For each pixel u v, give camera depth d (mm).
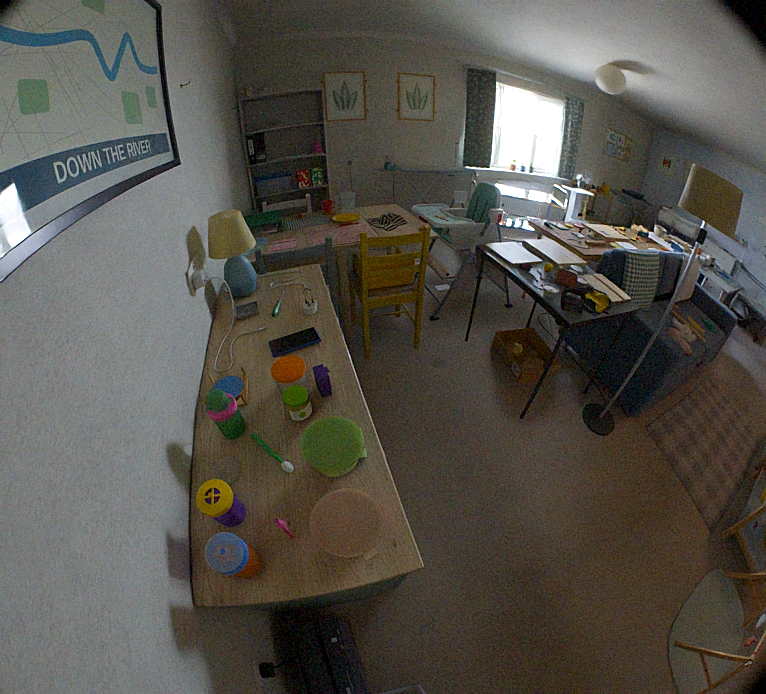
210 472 614
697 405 1524
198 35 751
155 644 247
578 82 2410
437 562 1112
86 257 340
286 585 447
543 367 1770
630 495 1184
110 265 415
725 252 2356
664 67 827
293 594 436
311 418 725
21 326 201
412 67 2273
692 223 2798
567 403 1686
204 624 399
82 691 81
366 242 1468
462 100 2620
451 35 1868
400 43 2049
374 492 586
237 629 509
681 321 1603
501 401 1733
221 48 1252
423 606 975
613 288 1313
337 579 459
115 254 432
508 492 1321
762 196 1376
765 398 1391
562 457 1423
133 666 180
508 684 664
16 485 153
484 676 713
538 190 3361
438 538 1192
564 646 731
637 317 1336
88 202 309
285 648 719
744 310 2190
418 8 1292
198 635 361
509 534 1168
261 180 2581
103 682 118
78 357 313
